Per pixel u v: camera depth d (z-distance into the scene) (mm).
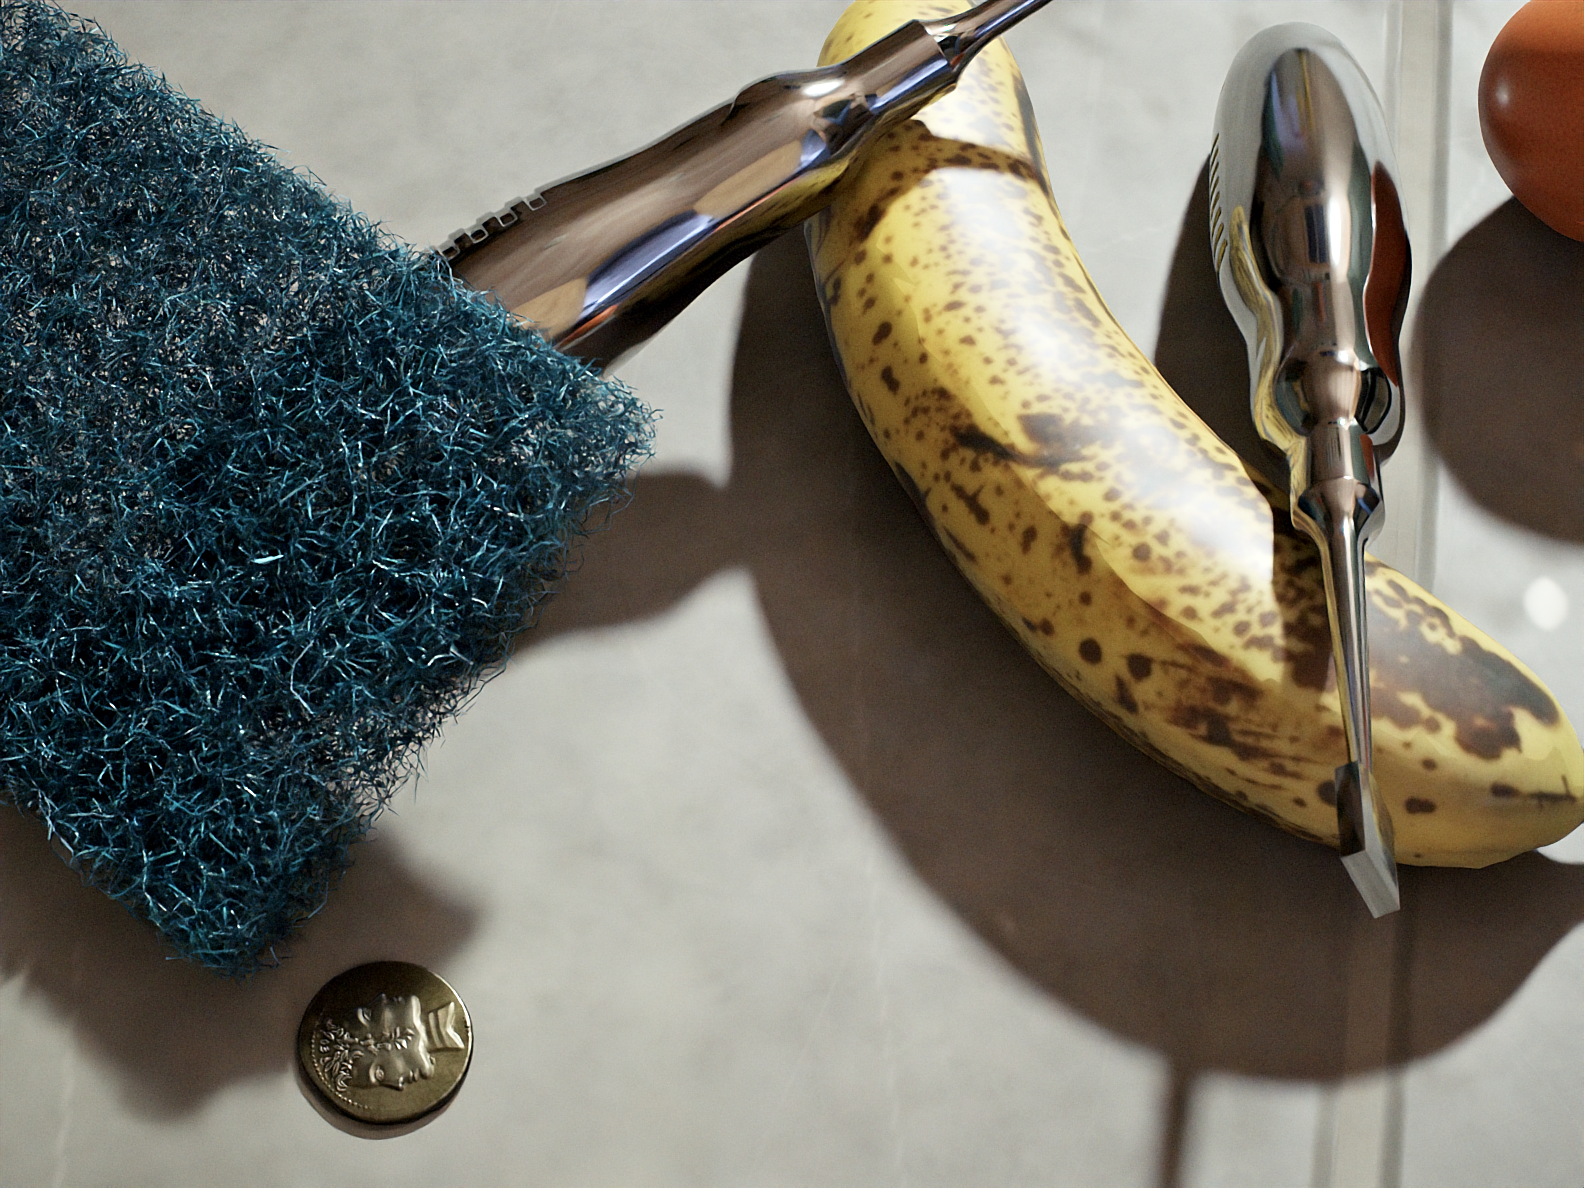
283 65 480
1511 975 375
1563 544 419
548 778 393
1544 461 429
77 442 387
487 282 397
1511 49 431
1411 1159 359
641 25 486
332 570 371
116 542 393
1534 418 434
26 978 373
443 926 379
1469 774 364
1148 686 372
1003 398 388
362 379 377
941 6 443
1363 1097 364
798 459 428
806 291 448
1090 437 384
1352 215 406
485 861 385
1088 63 481
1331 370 380
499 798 391
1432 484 426
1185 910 381
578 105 474
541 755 395
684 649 406
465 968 375
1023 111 430
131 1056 366
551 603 411
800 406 434
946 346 394
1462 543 419
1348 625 349
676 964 376
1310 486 368
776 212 406
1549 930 379
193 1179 356
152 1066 365
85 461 389
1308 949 377
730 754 396
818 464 427
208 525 378
